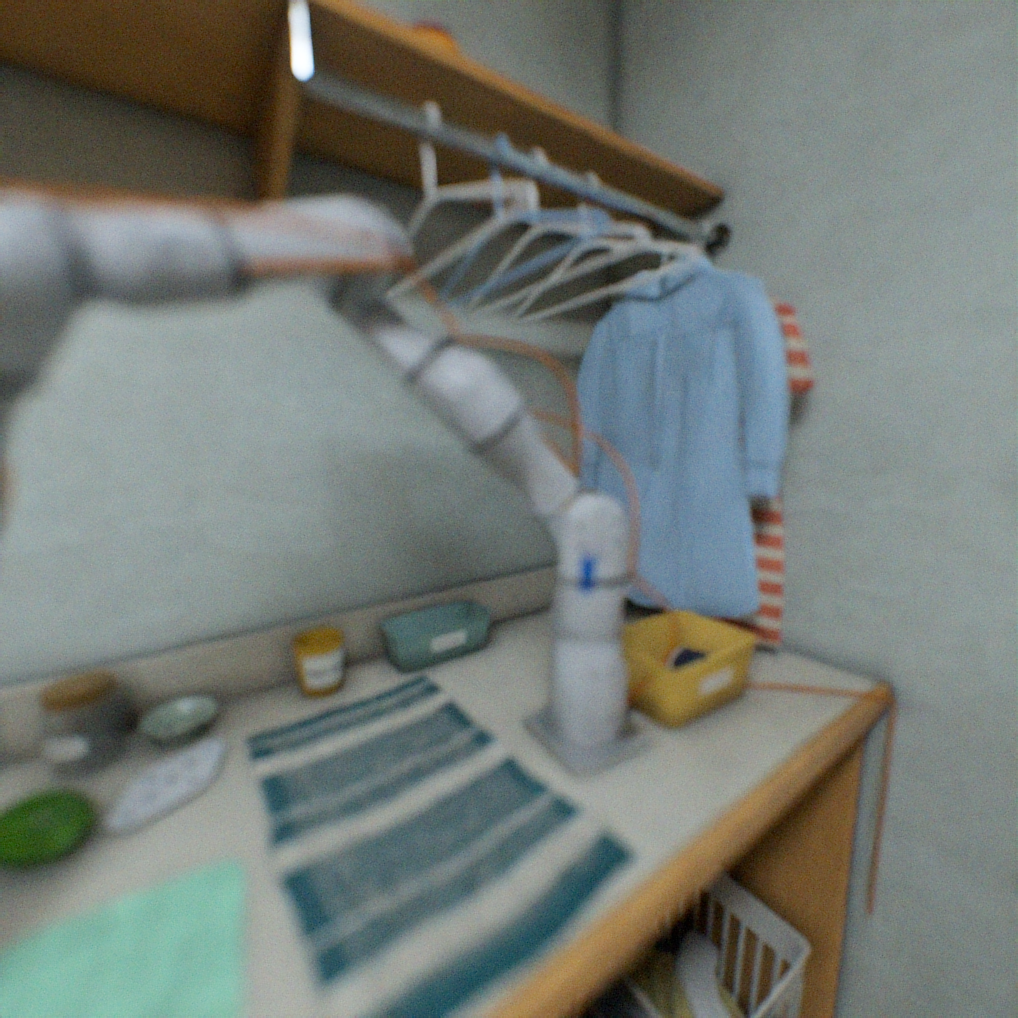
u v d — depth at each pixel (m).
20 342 0.286
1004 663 0.678
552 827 0.507
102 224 0.321
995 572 0.676
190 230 0.358
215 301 0.392
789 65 0.822
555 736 0.640
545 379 1.104
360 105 0.537
